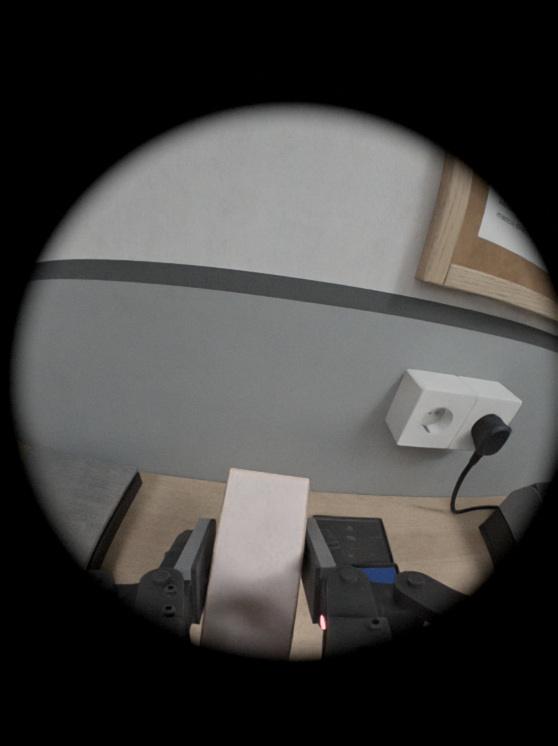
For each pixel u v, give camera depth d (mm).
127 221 207
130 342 270
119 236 213
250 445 350
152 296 244
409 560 312
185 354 278
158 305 249
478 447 261
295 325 260
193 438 344
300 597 262
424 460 367
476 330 260
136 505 330
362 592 58
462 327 258
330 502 385
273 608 74
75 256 220
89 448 362
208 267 231
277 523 85
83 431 343
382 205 202
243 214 208
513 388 299
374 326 260
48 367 286
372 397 307
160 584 56
